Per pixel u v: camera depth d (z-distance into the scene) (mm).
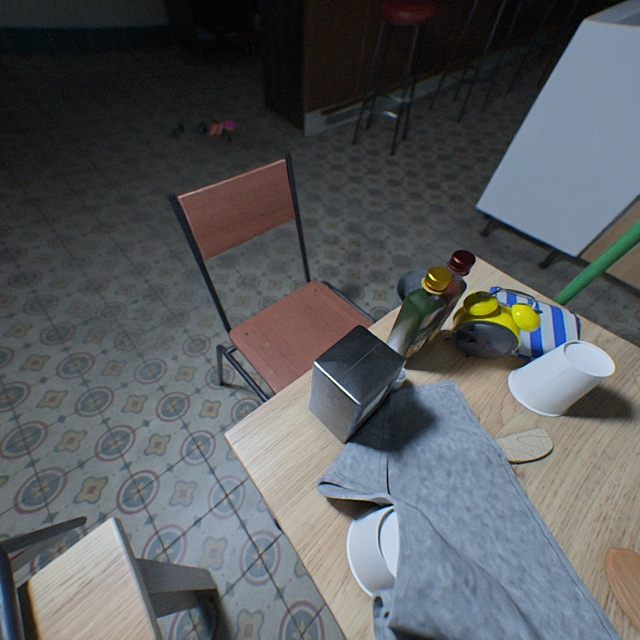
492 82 3038
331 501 463
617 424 567
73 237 1833
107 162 2299
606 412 578
